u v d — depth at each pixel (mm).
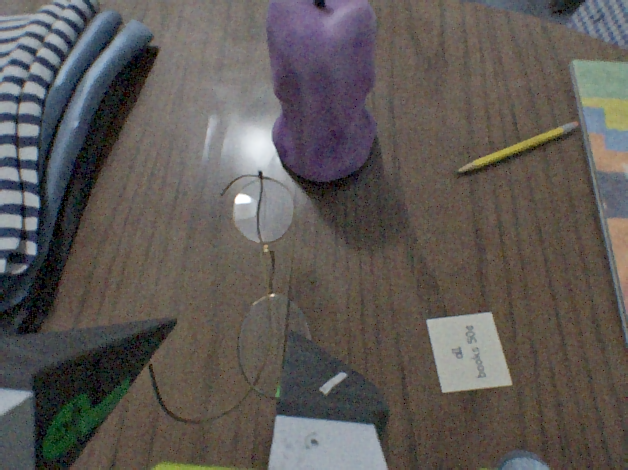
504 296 194
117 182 235
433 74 257
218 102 257
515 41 264
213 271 208
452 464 166
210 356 190
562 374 178
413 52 266
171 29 289
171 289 206
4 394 50
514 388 177
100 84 233
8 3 313
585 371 178
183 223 221
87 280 210
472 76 254
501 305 193
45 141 213
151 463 173
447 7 282
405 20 279
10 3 312
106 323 200
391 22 279
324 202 222
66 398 60
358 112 183
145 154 243
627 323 185
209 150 241
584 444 167
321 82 140
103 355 70
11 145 202
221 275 207
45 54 224
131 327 89
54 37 232
